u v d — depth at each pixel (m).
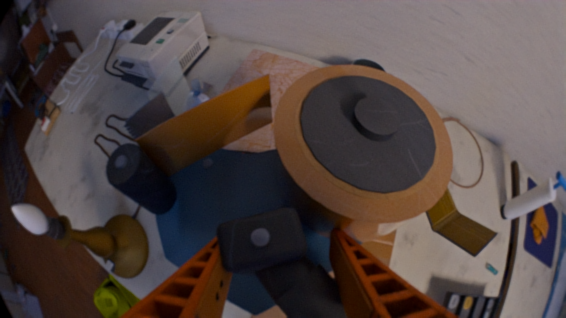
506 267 0.989
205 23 0.579
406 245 0.381
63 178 0.389
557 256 0.312
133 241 0.338
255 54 0.556
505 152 0.484
